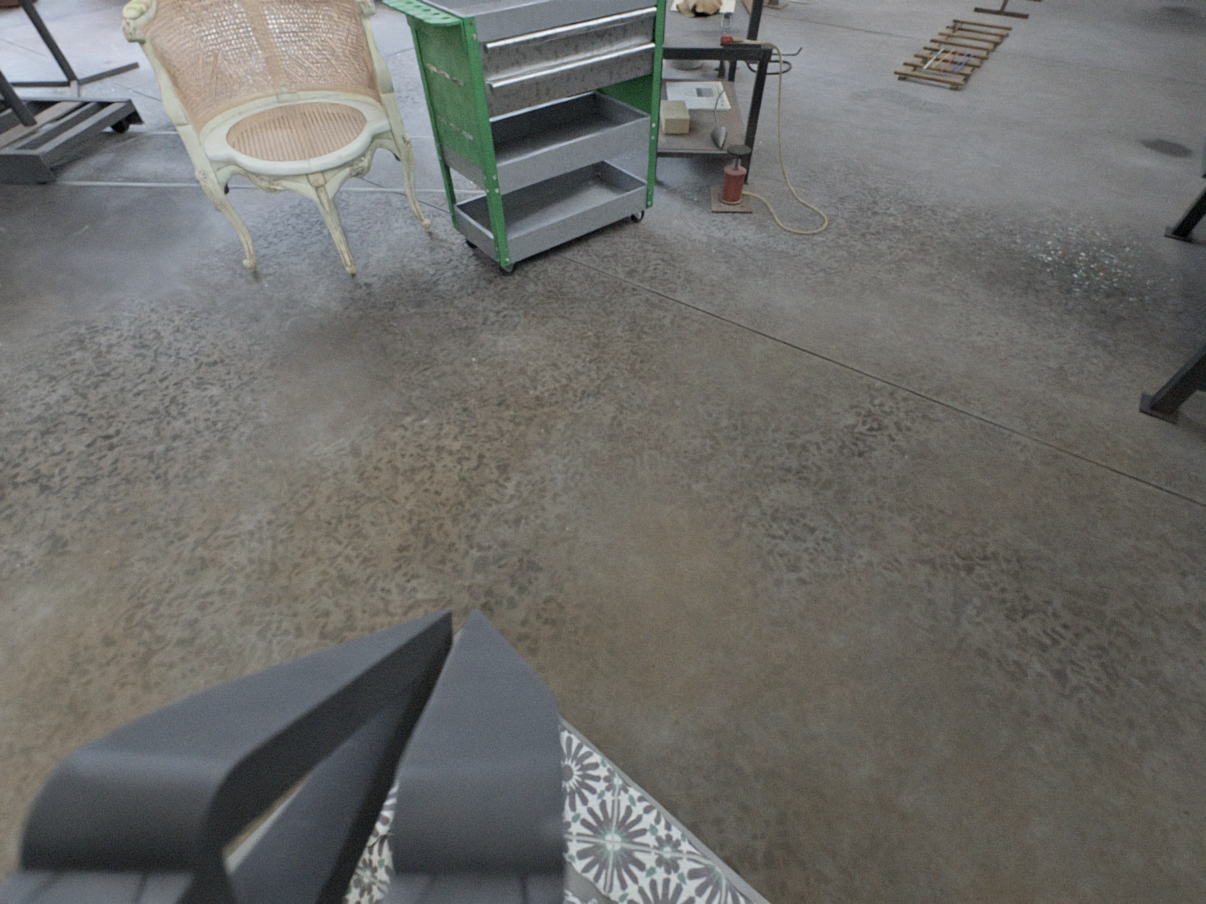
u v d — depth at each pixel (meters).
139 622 1.228
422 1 1.572
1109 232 2.268
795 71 3.548
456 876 0.062
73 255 2.189
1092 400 1.654
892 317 1.915
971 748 1.061
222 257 2.177
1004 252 2.175
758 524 1.383
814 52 3.796
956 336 1.848
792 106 3.165
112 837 0.061
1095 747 1.061
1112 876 0.936
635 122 1.979
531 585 1.280
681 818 0.991
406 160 2.076
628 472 1.489
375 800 0.103
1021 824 0.983
